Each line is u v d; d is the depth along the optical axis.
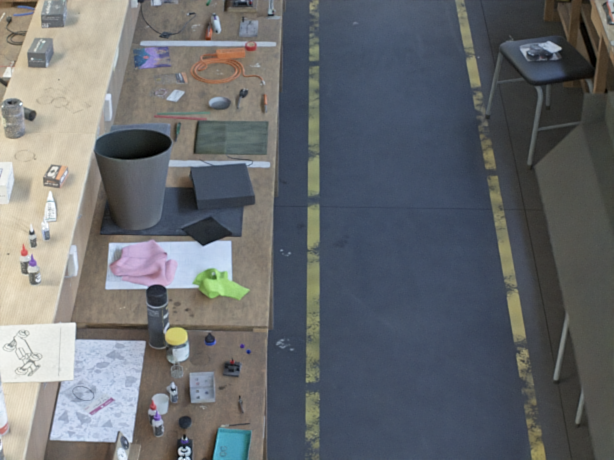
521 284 6.077
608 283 1.365
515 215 6.486
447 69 7.555
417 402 5.481
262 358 4.514
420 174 6.746
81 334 4.596
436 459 5.231
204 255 4.943
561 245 1.473
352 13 8.058
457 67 7.574
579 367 1.330
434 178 6.720
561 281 1.436
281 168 6.775
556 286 6.067
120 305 4.719
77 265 4.624
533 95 7.352
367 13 8.061
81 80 4.517
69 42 4.721
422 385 5.560
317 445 5.288
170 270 4.849
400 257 6.224
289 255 6.229
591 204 1.467
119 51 5.768
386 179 6.709
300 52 7.684
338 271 6.141
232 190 5.170
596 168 1.500
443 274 6.130
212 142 5.501
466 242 6.316
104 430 4.237
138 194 4.956
